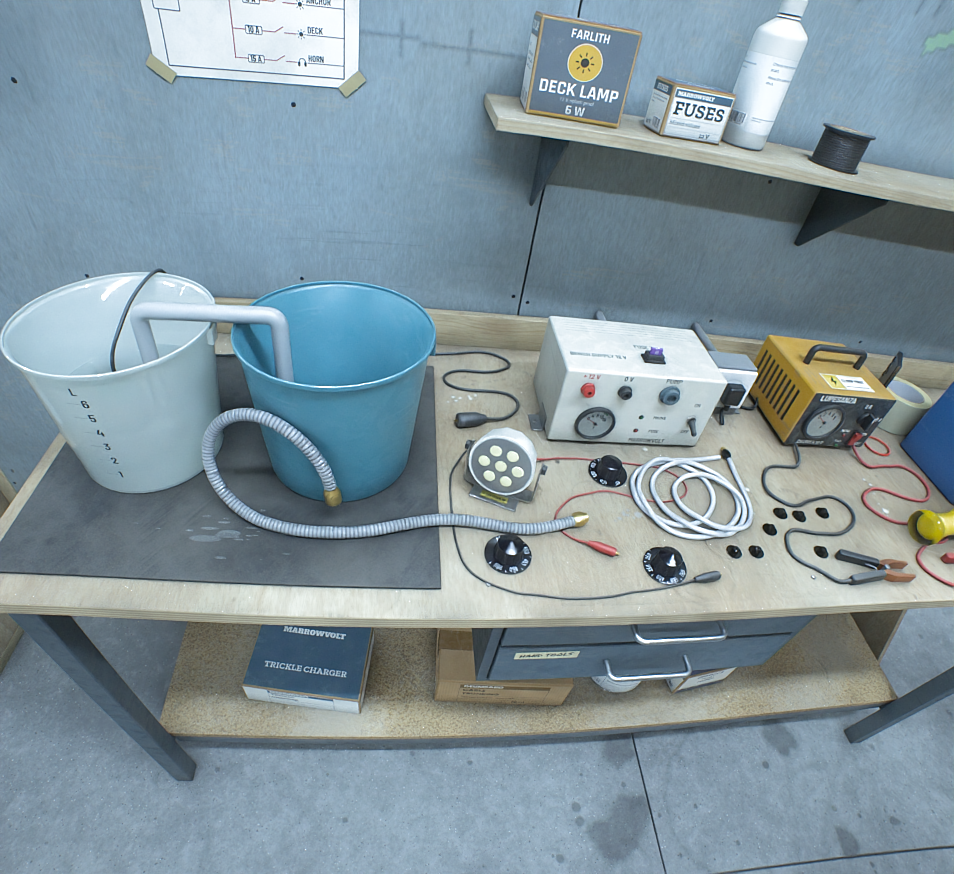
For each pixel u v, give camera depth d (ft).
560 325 2.952
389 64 2.467
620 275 3.369
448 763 4.347
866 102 2.702
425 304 3.415
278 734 3.689
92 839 3.576
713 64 2.548
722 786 4.431
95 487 2.328
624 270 3.346
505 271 3.299
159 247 2.984
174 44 2.312
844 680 4.543
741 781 4.476
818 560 2.601
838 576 2.539
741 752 4.669
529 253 3.527
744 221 3.154
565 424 2.896
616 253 3.263
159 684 4.447
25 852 3.476
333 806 3.981
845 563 2.608
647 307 3.543
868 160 2.919
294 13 2.279
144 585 2.038
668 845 4.050
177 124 2.551
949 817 4.429
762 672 4.527
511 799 4.194
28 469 4.091
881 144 2.859
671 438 3.031
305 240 3.055
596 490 2.766
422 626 2.164
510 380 3.359
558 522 2.499
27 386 3.547
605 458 2.817
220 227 2.946
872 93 2.672
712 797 4.356
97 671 2.609
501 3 2.323
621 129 2.333
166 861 3.550
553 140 2.524
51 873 3.416
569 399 2.779
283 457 2.305
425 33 2.387
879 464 3.265
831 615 5.058
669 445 3.107
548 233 3.147
